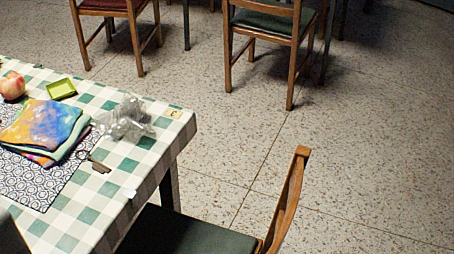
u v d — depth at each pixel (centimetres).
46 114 118.7
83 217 99.0
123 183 107.4
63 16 333.6
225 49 236.5
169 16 330.1
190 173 212.5
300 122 241.6
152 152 115.6
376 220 192.0
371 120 244.3
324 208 197.6
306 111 248.8
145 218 135.6
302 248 181.5
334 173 213.8
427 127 241.0
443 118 247.7
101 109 128.3
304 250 180.7
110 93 134.0
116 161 112.8
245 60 285.9
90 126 122.6
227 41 232.0
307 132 235.7
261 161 219.3
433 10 365.8
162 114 127.0
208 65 280.7
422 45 312.9
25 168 109.0
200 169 214.5
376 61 291.2
